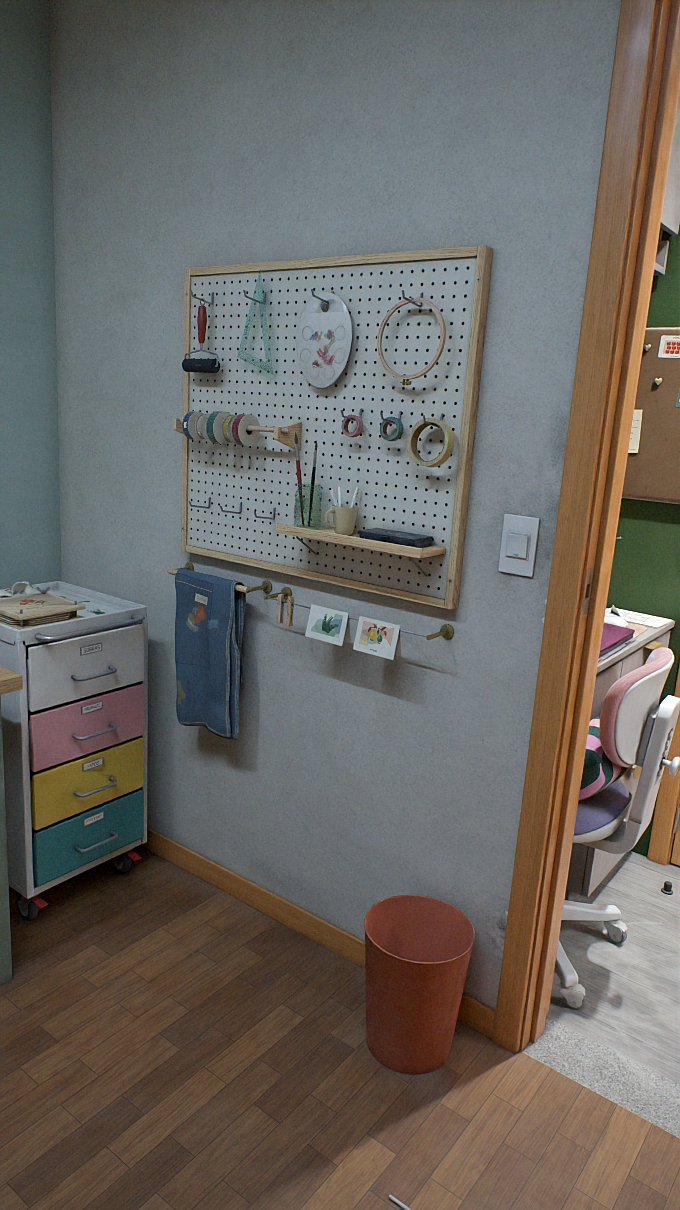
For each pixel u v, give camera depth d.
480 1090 1.663
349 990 1.927
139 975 1.934
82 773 2.070
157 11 1.947
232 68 1.837
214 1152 1.489
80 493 2.423
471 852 1.771
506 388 1.557
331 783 1.989
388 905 1.808
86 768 2.076
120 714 2.133
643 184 1.378
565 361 1.481
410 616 1.773
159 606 2.282
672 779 2.506
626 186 1.358
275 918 2.171
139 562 2.305
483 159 1.516
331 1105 1.605
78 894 2.232
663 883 2.462
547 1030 1.838
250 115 1.827
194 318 1.996
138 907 2.191
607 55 1.359
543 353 1.503
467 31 1.497
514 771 1.675
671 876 2.504
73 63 2.153
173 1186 1.420
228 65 1.843
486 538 1.632
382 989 1.660
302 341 1.774
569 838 1.709
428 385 1.632
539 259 1.481
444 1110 1.610
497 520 1.611
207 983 1.921
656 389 2.351
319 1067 1.696
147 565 2.286
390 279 1.647
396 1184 1.449
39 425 2.389
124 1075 1.646
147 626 2.165
